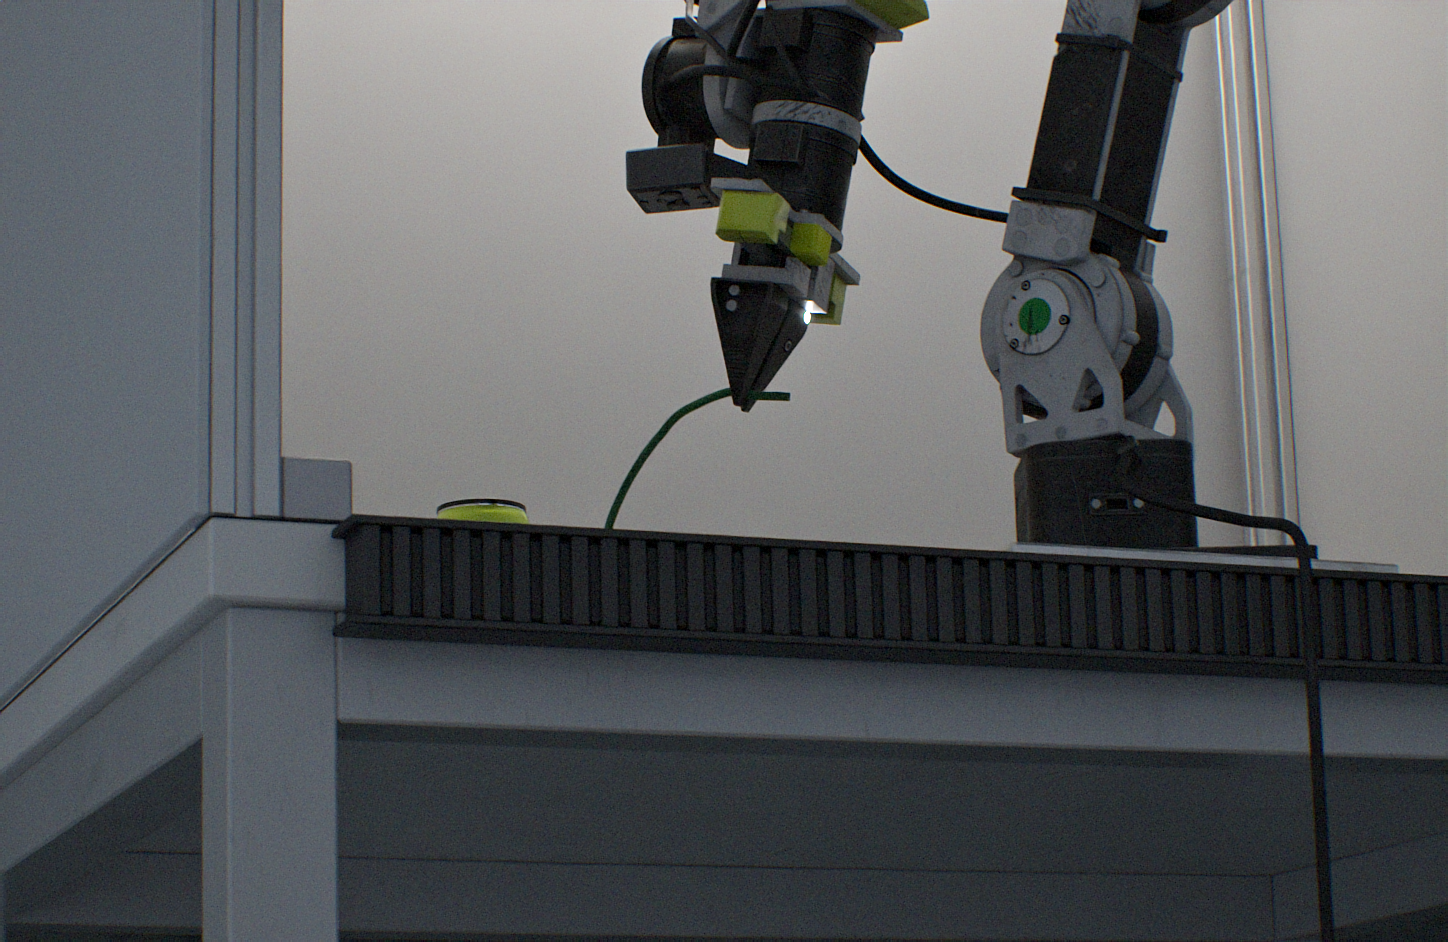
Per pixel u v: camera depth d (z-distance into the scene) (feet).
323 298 7.588
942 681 4.972
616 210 7.888
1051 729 5.018
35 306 5.799
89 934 7.366
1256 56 8.495
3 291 6.106
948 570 4.867
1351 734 5.198
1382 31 8.012
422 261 7.691
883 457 7.991
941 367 8.097
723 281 5.866
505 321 7.730
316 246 7.609
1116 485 5.391
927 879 7.594
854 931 7.505
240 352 4.693
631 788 6.313
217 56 4.752
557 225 7.827
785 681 4.885
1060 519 5.377
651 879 7.366
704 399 5.912
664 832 6.898
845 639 4.783
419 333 7.650
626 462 7.759
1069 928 7.691
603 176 7.895
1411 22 7.896
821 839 7.064
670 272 7.902
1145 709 5.080
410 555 4.589
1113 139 5.541
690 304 7.902
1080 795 6.563
